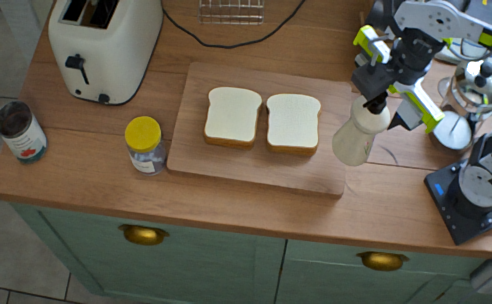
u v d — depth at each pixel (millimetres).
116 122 1128
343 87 1131
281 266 1321
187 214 1040
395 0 754
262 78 1142
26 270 1926
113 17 1004
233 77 1143
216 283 1477
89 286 1688
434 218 1031
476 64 946
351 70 1179
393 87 828
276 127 1061
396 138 1106
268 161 1060
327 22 1236
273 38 1217
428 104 817
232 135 1055
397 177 1069
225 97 1091
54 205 1071
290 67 1182
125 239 1261
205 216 1038
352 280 1312
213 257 1285
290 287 1390
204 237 1176
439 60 1191
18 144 1021
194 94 1126
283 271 1281
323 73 1175
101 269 1522
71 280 1912
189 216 1039
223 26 1233
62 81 1175
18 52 2353
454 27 690
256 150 1070
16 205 1147
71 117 1135
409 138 1106
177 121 1099
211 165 1057
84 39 984
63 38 990
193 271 1407
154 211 1043
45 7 1511
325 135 1083
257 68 1182
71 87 1113
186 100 1120
